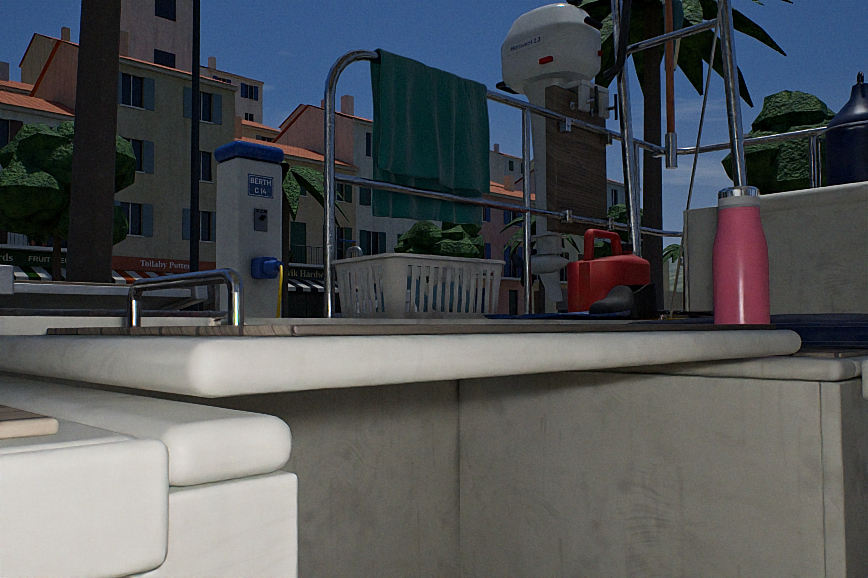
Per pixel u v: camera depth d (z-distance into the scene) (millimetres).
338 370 356
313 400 967
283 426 300
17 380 518
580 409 990
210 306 1441
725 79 2153
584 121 2317
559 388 1015
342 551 991
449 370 410
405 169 1762
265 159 3076
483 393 1115
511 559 1067
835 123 2215
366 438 1027
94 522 232
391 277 1421
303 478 952
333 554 981
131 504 241
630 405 936
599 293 1977
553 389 1022
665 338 580
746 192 997
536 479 1039
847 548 762
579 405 991
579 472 988
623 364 542
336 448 990
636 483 927
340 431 996
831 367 771
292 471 941
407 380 393
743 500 831
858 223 1589
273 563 292
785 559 797
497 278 1584
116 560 237
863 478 806
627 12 2343
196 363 311
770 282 1718
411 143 1792
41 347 454
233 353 318
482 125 1968
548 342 474
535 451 1042
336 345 359
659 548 903
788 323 1032
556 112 2213
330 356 353
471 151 1921
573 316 1430
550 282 2412
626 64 2402
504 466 1081
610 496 954
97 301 1367
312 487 961
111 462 237
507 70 2423
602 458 964
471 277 1536
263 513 290
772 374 814
